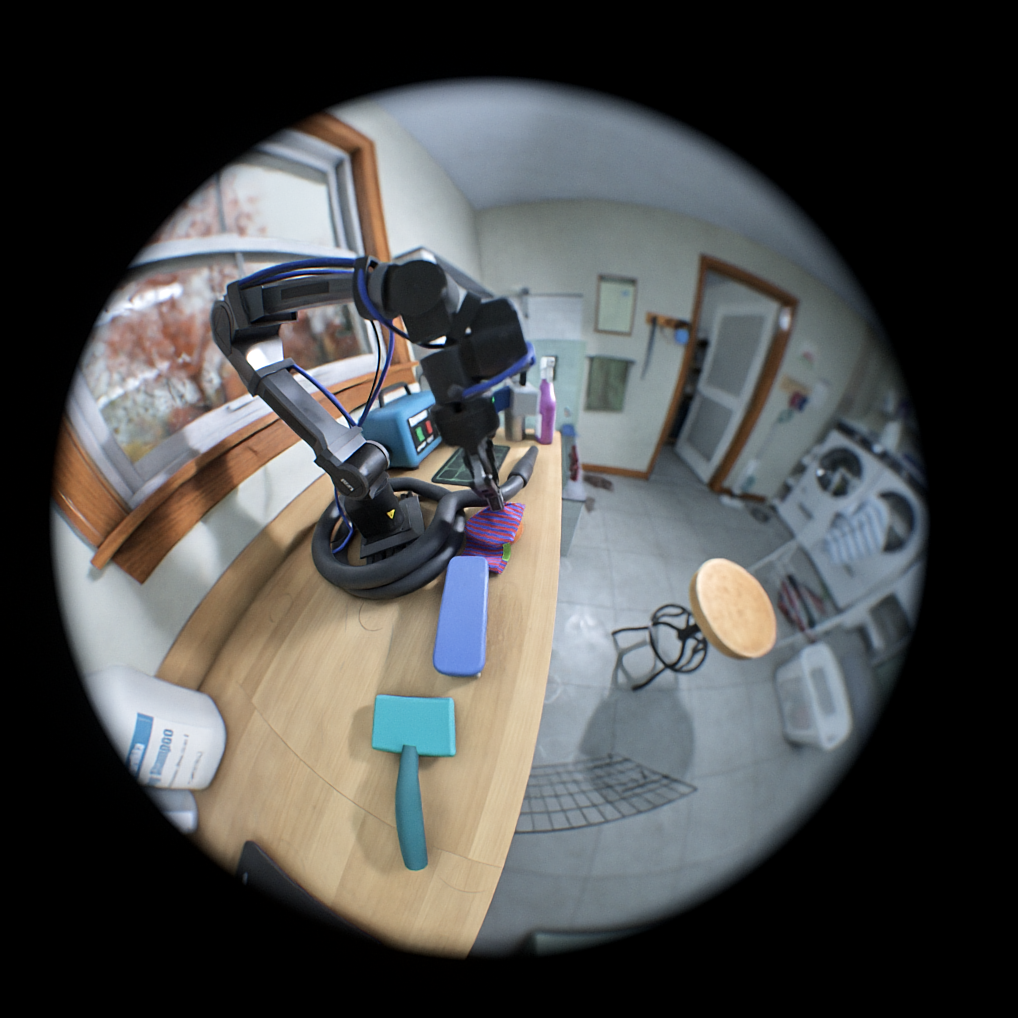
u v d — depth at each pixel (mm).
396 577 270
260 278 70
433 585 315
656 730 575
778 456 1133
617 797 405
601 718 682
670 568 1193
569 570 1300
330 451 229
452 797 117
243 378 151
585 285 985
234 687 162
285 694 178
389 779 126
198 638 163
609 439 1814
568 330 1260
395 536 349
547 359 464
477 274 1028
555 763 572
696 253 506
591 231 678
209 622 190
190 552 177
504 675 216
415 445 535
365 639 252
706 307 1314
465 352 163
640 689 735
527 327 1284
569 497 1036
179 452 159
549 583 302
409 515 387
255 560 298
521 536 374
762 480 1375
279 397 181
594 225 638
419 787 113
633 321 1058
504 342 148
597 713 702
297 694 182
